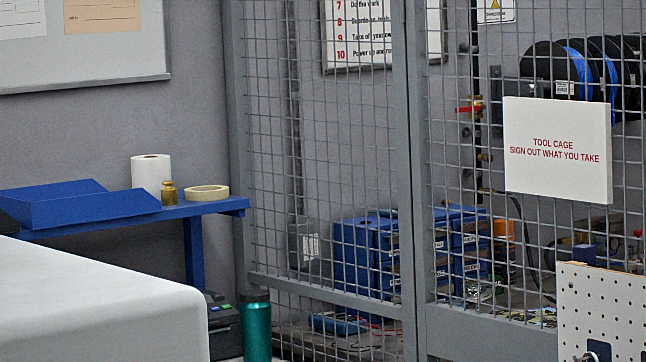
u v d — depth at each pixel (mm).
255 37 4244
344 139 4609
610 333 2187
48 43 4036
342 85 4589
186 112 4304
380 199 4701
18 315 594
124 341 611
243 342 4026
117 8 4137
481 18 4861
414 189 3731
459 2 4809
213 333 4052
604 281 2185
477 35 4780
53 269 681
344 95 4596
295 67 4460
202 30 4311
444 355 3711
